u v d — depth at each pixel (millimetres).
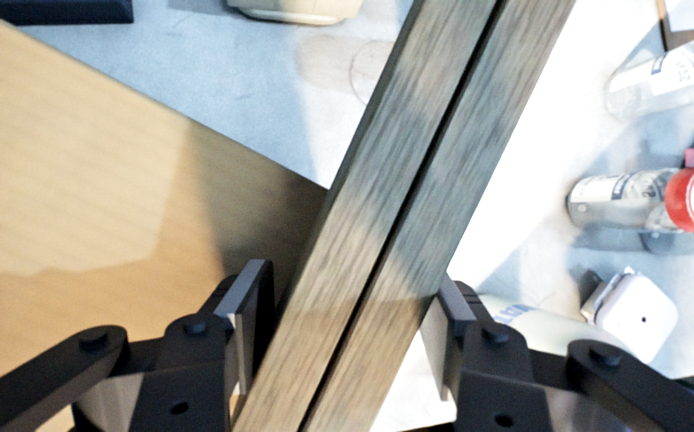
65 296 132
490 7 93
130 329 136
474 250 338
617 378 67
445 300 96
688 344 381
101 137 136
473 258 337
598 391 67
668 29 380
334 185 112
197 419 51
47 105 133
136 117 138
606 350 72
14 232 129
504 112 96
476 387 57
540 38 94
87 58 281
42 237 131
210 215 143
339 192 96
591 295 359
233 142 145
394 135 95
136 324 136
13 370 68
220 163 143
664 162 380
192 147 141
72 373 67
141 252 137
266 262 119
